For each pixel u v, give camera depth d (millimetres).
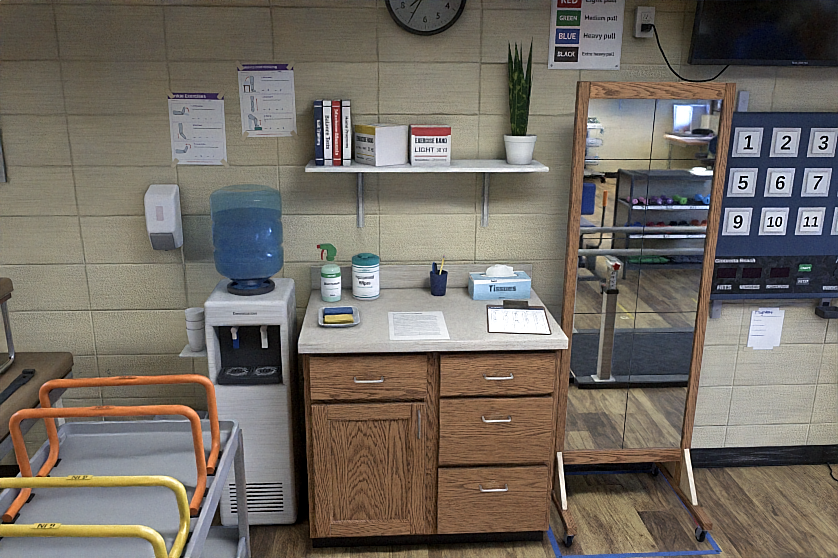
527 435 2690
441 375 2601
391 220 3054
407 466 2705
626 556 2844
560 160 3027
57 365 2702
